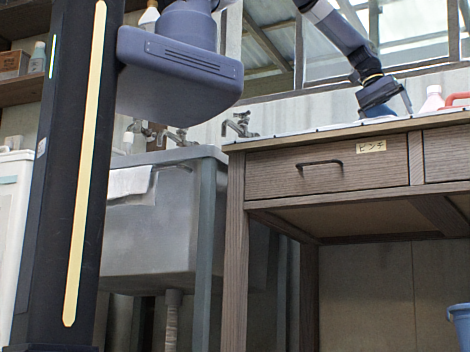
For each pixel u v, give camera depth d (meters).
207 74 1.421
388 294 1.998
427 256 1.977
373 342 1.981
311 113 2.280
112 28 1.356
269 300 2.166
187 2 1.505
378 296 2.010
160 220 1.797
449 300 1.917
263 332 2.146
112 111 1.323
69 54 1.308
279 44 4.598
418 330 1.933
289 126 2.305
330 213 1.780
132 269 1.802
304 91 2.317
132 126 2.456
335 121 2.230
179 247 1.750
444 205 1.606
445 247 1.961
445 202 1.580
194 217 1.754
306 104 2.298
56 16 1.405
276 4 4.170
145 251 1.796
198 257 1.692
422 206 1.622
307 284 2.054
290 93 2.340
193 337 1.638
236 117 2.416
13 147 2.859
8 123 2.953
